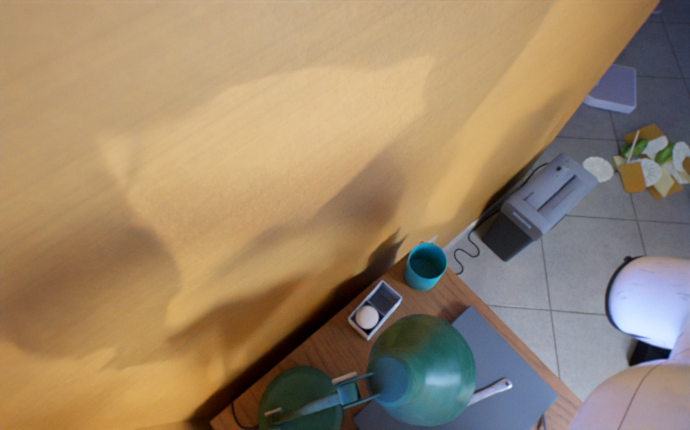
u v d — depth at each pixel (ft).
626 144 6.160
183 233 1.040
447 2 1.096
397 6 0.961
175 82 0.697
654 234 5.499
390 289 2.559
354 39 0.942
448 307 2.676
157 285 1.137
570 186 4.441
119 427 1.778
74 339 1.052
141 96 0.672
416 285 2.621
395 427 2.308
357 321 2.423
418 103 1.445
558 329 4.971
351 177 1.517
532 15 1.573
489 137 2.549
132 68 0.626
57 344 1.017
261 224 1.298
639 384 0.717
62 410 1.294
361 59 1.018
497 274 5.297
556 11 1.722
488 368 2.437
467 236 5.544
